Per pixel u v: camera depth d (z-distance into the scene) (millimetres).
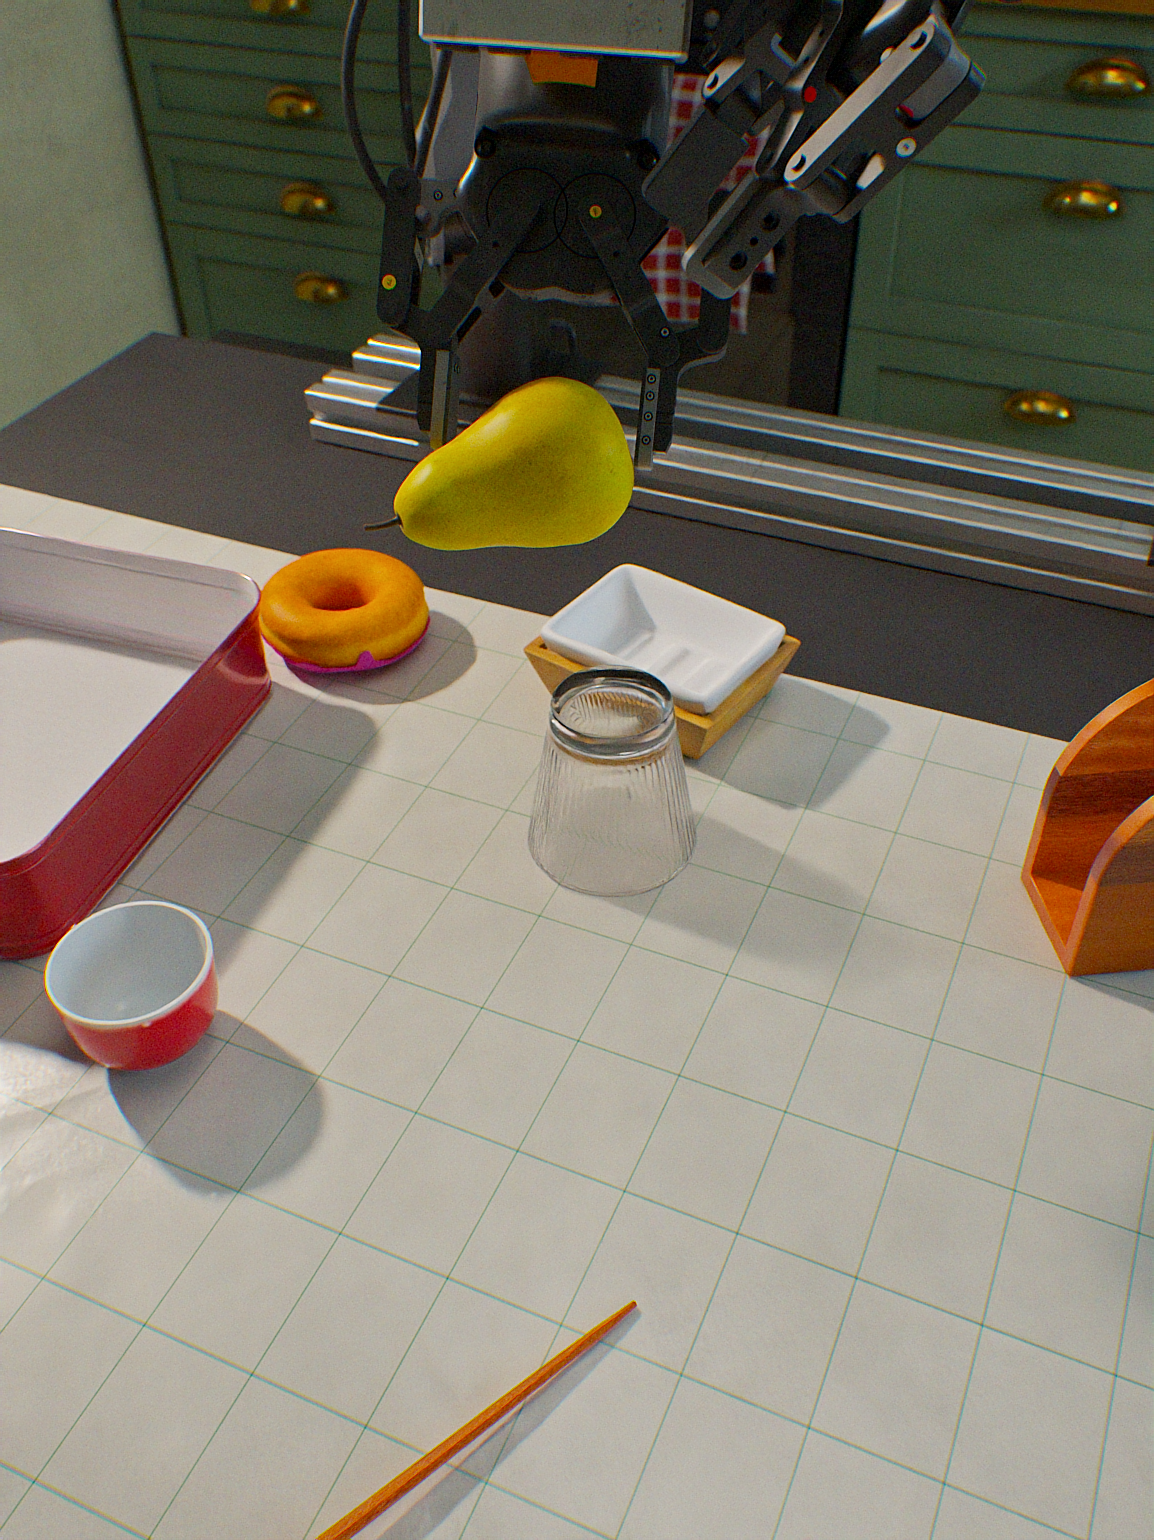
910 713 804
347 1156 589
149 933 639
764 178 456
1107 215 1795
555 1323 533
